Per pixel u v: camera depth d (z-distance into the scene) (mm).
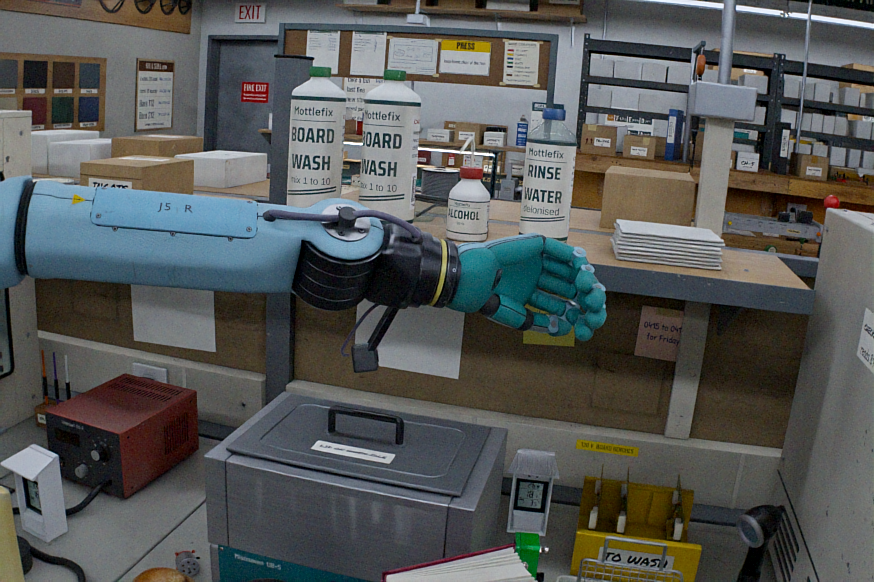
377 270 641
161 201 583
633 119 6442
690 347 1280
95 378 1561
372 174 1133
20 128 1327
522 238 688
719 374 1289
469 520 821
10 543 838
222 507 897
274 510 879
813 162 4034
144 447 1218
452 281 649
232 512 895
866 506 741
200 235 582
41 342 1581
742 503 1285
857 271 893
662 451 1302
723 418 1302
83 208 556
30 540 1031
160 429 1258
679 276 985
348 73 4660
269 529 887
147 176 1237
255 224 597
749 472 1272
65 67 5359
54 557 984
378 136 1118
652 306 1295
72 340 1581
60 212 547
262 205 615
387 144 1118
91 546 1044
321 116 1139
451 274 648
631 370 1325
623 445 1316
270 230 600
